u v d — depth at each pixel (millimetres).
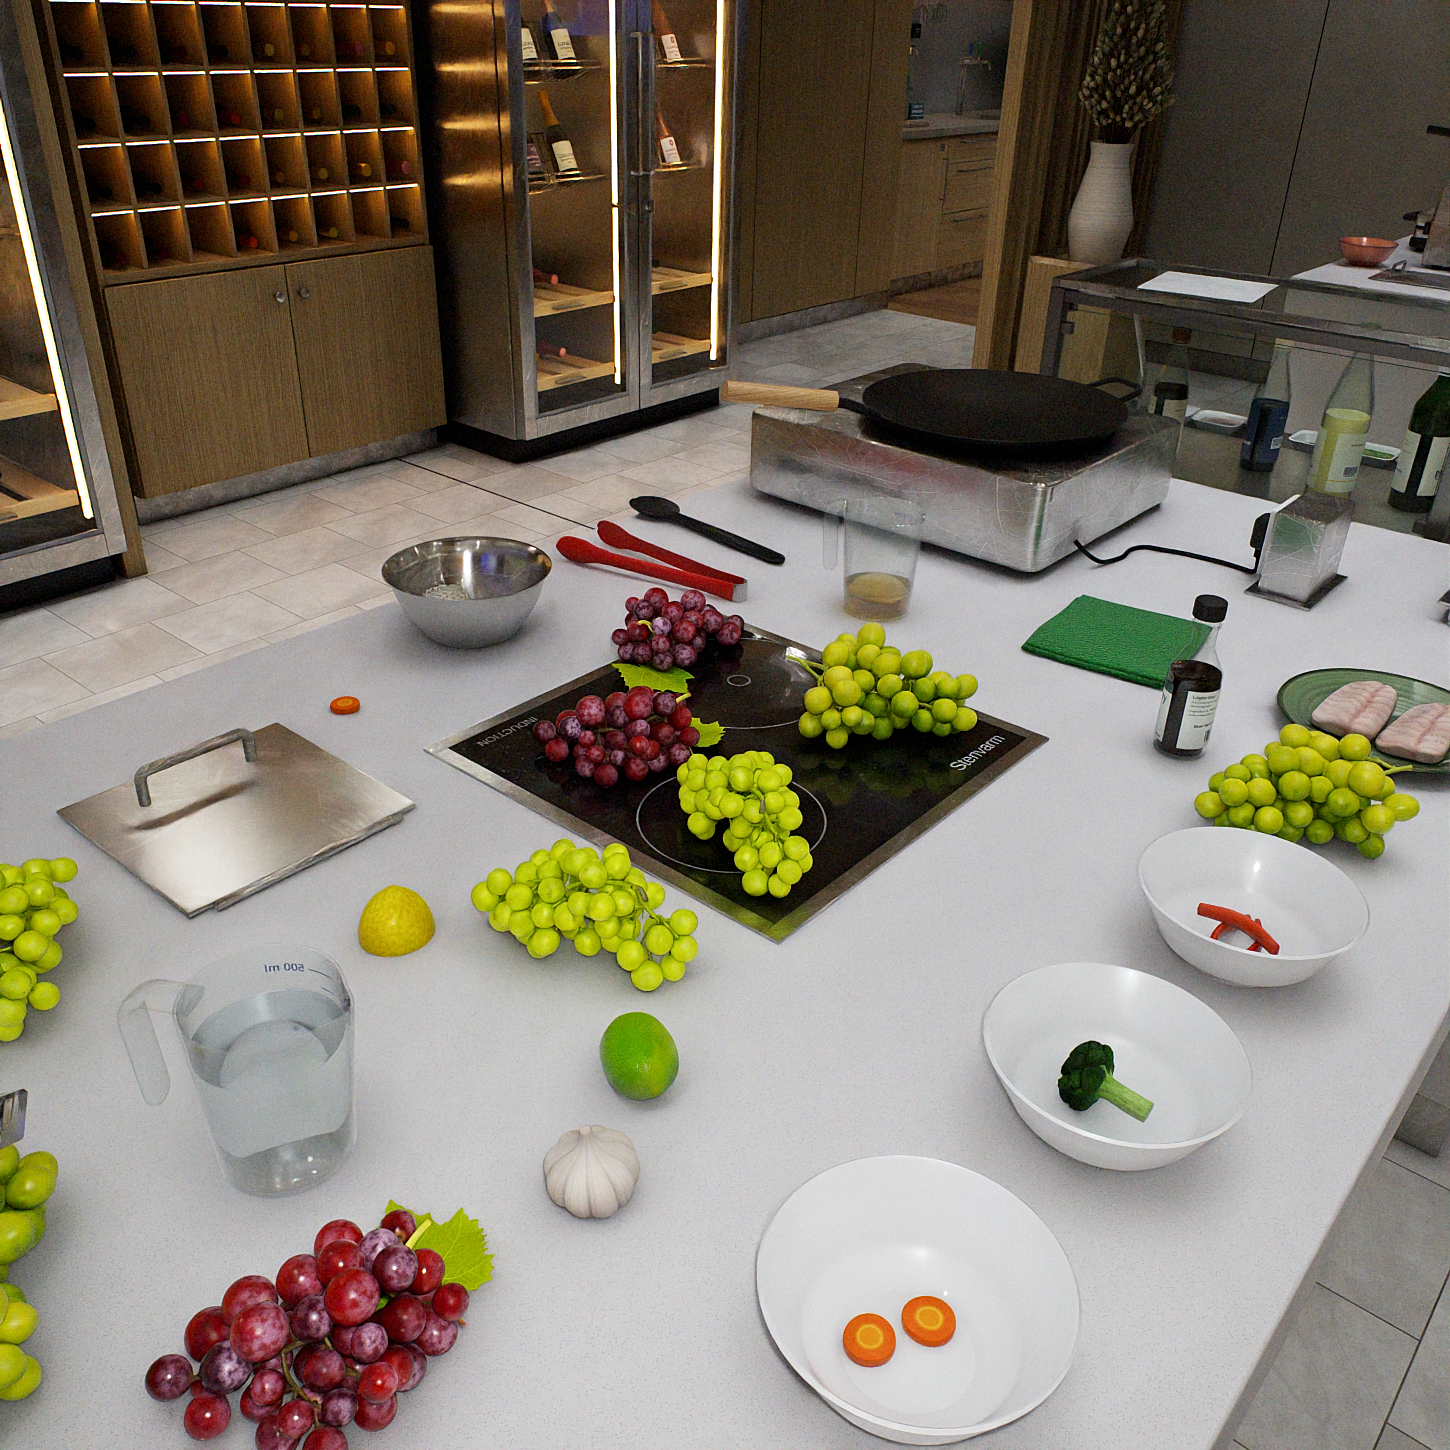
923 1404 645
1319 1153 805
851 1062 863
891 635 1448
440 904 999
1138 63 4932
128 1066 841
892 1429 579
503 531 4229
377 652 1375
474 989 915
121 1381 652
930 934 984
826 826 1104
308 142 4337
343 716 1252
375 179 4410
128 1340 672
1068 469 1586
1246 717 1303
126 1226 733
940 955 963
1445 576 1650
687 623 1329
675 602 1345
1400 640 1475
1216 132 5954
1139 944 981
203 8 3964
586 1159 739
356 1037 870
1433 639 1480
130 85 3842
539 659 1371
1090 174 5216
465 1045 866
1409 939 995
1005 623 1485
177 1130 795
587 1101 826
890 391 1850
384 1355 626
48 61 3520
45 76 3202
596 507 4452
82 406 3473
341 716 1252
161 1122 800
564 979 927
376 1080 836
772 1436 636
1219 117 5923
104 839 1051
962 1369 662
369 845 1065
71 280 3407
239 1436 629
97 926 964
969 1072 858
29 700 3152
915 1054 871
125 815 1082
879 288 7393
